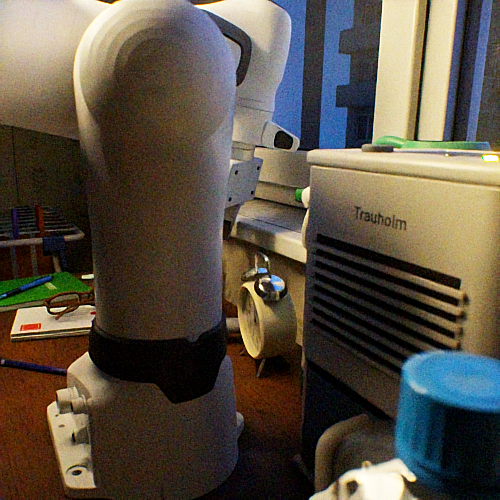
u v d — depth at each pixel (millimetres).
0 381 623
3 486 442
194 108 298
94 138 329
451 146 486
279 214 890
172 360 403
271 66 644
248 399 589
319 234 388
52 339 748
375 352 339
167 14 288
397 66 677
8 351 707
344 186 356
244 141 669
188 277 396
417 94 672
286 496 434
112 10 290
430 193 288
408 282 309
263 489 442
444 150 430
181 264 390
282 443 508
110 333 412
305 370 447
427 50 659
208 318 421
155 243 377
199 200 371
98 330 421
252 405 577
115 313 404
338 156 363
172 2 293
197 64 291
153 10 287
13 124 401
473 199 263
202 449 433
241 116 657
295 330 624
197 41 291
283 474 462
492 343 267
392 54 682
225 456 455
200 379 419
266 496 434
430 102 664
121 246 383
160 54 283
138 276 387
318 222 388
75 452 472
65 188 1769
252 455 488
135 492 420
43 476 455
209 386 430
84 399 448
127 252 383
